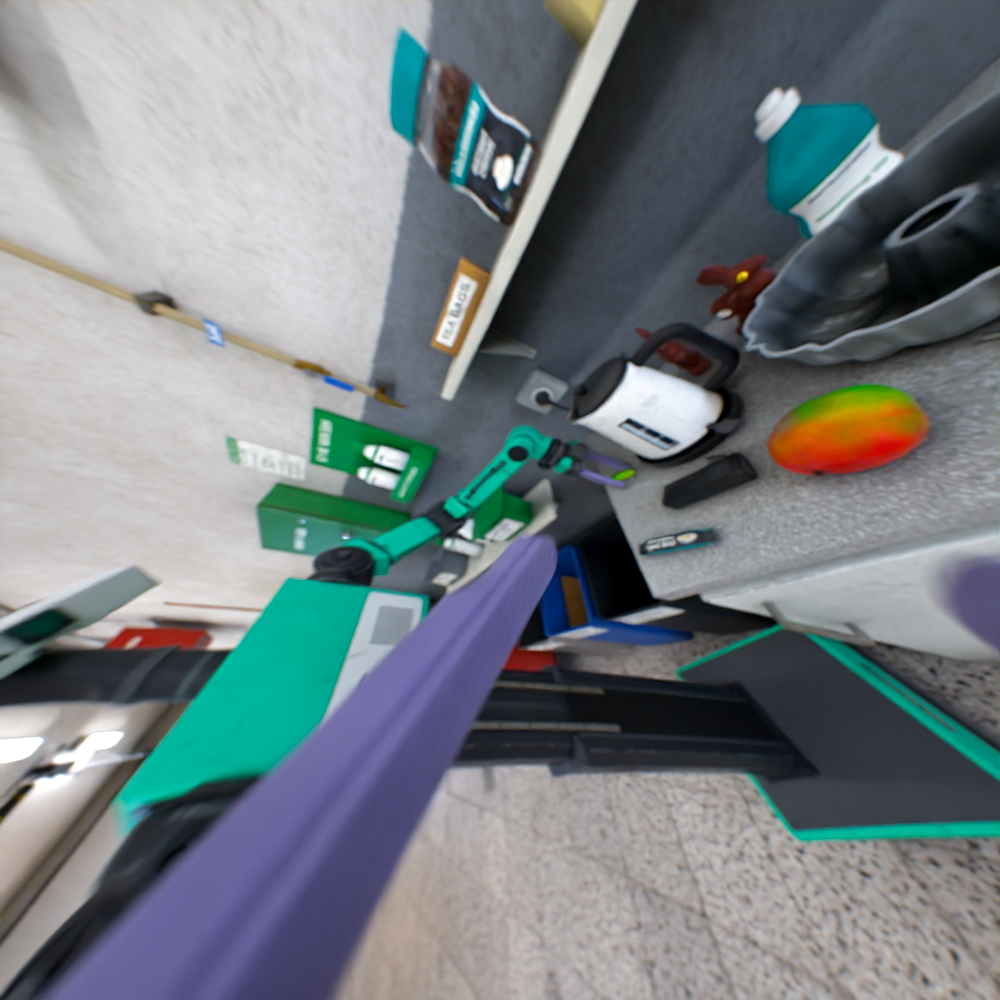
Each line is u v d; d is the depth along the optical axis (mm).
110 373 767
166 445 950
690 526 496
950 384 335
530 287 597
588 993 1271
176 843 248
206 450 963
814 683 802
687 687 828
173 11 420
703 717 761
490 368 723
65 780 4679
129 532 1382
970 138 358
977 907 735
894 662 877
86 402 836
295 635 381
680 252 562
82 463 1025
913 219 339
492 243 549
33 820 4533
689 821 1131
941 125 460
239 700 313
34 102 476
